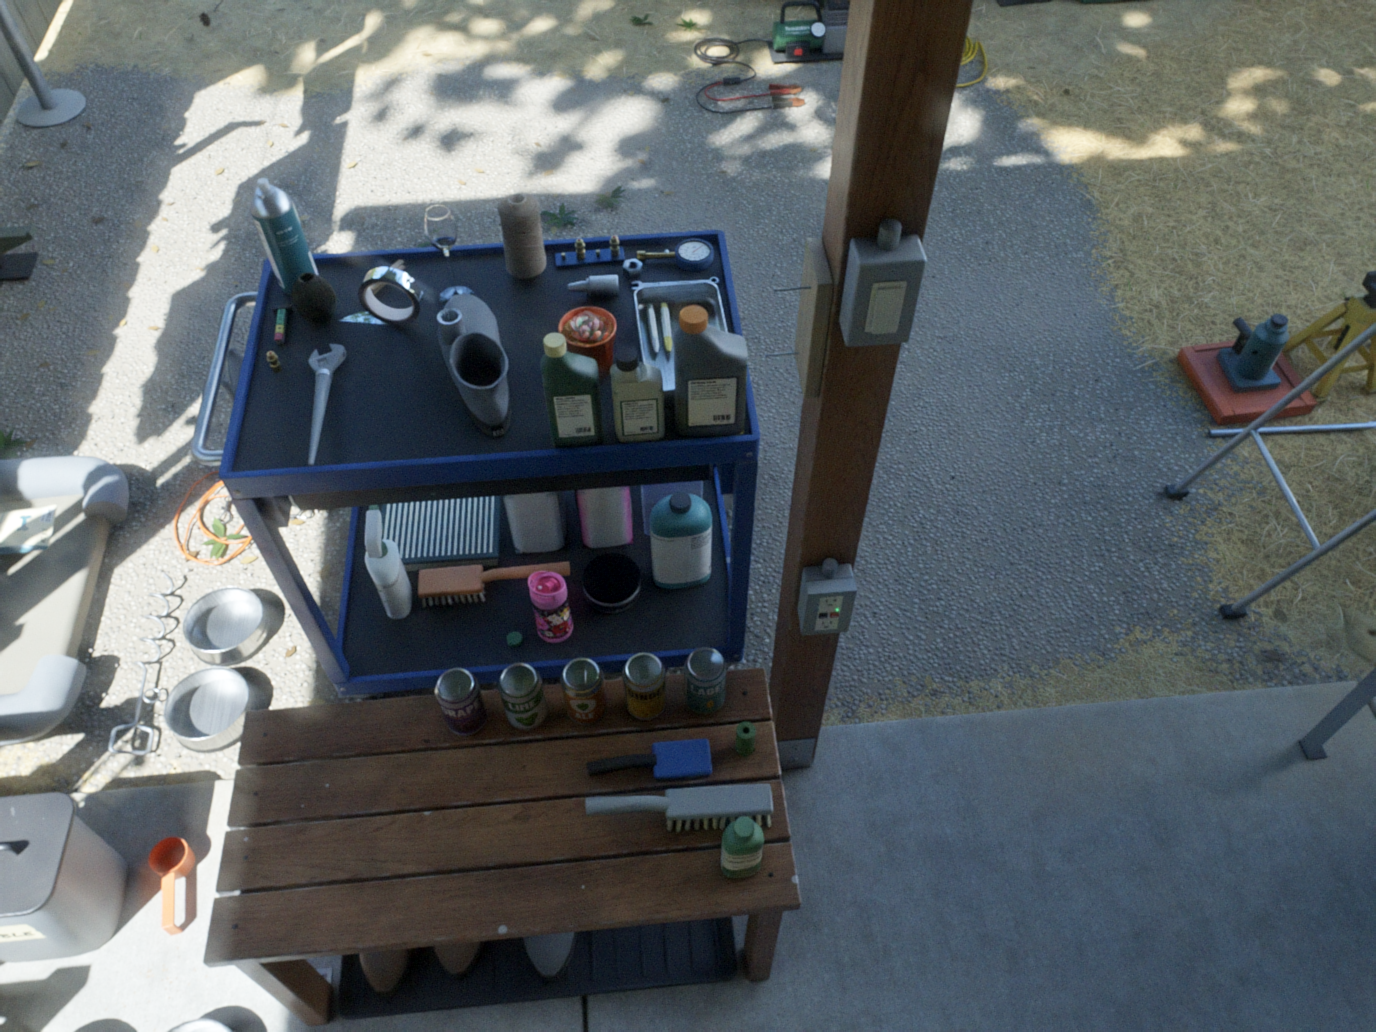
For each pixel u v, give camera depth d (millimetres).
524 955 1951
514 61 3753
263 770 1691
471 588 2162
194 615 2354
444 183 3339
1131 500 2588
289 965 1706
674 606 2192
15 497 2505
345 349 1757
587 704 1670
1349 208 3252
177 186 3331
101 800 2135
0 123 3459
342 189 3324
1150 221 3223
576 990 1915
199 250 3145
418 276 1864
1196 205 3268
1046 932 1980
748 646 2346
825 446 1386
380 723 1739
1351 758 2185
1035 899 2016
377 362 1739
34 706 2148
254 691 2284
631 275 1854
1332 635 2364
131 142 3473
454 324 1601
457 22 3913
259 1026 1886
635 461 1635
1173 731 2221
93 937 1931
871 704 2265
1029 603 2414
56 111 3558
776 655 1922
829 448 1390
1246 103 3596
